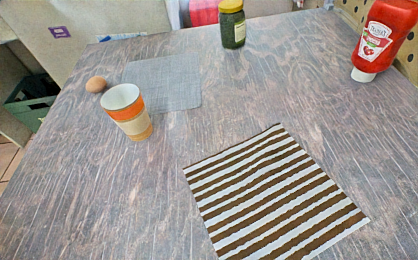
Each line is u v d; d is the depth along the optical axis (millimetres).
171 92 572
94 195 408
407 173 364
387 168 374
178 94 563
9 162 1460
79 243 356
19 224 389
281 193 367
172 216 366
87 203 400
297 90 523
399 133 414
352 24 896
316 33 674
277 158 409
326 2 754
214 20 1167
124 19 850
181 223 356
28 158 487
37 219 391
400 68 696
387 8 400
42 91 1645
